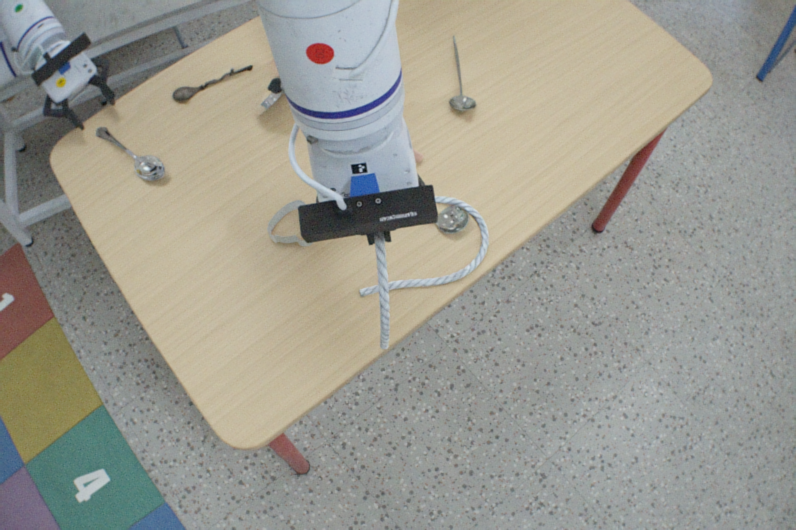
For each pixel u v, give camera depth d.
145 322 0.925
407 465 1.538
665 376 1.643
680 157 1.949
